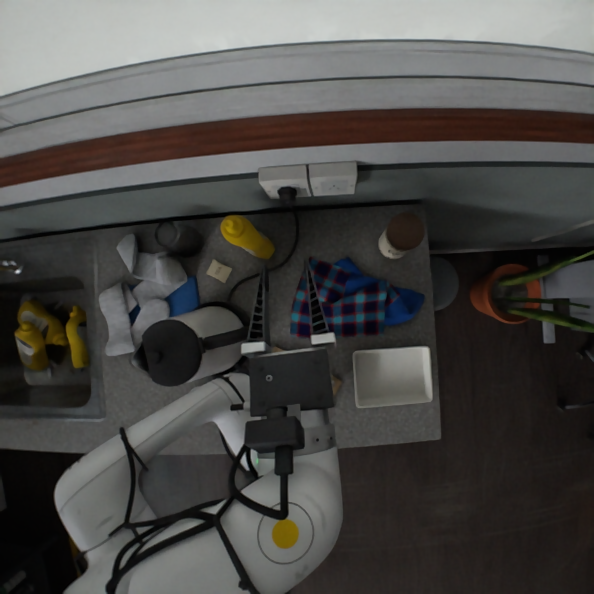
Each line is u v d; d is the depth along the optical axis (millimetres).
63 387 830
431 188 638
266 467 235
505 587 1549
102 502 265
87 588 193
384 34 267
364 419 683
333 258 696
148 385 680
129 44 245
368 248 697
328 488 201
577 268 1321
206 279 691
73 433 673
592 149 459
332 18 246
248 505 177
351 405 684
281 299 691
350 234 698
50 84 269
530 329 1607
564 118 355
